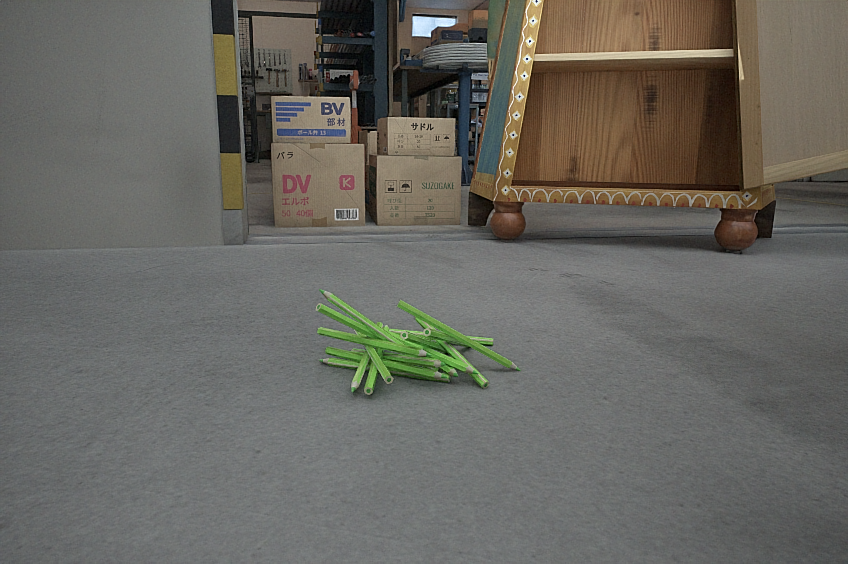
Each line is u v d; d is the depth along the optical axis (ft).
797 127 4.978
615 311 3.405
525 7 5.487
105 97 5.052
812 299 3.721
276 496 1.585
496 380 2.384
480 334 2.965
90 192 5.186
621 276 4.331
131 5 4.945
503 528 1.461
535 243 5.769
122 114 5.104
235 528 1.451
